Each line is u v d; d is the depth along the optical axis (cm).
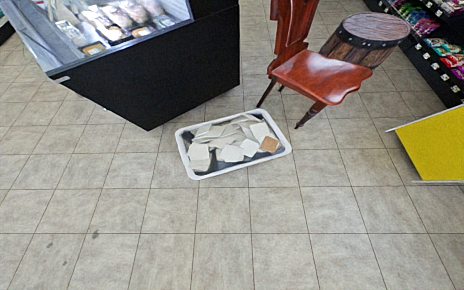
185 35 63.2
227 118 86.3
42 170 103.9
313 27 164.7
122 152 107.6
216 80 98.6
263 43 155.8
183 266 78.0
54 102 130.8
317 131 109.2
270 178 95.9
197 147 76.4
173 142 109.6
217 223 86.0
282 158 101.3
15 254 83.1
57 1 64.9
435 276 72.8
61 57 61.7
